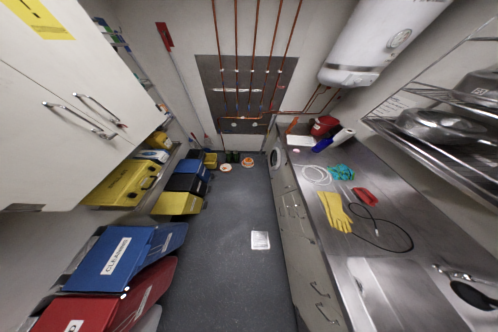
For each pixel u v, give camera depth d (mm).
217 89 1039
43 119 281
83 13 343
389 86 748
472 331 391
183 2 611
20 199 256
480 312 419
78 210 533
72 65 325
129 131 497
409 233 592
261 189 1631
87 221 567
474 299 322
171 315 871
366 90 887
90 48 361
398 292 568
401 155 679
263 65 863
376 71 640
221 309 894
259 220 1346
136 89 521
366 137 874
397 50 558
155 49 792
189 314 875
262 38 731
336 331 479
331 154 1006
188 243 1182
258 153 2145
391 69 741
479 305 316
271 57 817
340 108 1118
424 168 592
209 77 948
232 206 1456
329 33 705
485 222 441
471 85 357
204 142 1739
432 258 523
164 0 606
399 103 696
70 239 511
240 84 995
